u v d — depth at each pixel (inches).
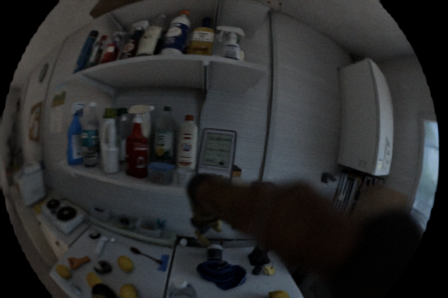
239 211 4.75
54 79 17.45
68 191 24.40
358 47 19.16
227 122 26.15
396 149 17.06
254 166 27.92
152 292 12.30
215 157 17.62
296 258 2.33
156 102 24.33
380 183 23.60
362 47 17.61
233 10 14.52
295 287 14.18
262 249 3.49
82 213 21.35
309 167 29.36
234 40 13.96
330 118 28.12
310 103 27.05
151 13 13.82
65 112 21.10
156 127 25.06
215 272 17.82
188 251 24.65
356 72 19.02
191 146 22.71
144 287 12.74
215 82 20.42
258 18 15.61
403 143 13.50
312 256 2.09
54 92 18.54
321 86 26.66
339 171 30.90
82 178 24.60
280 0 10.56
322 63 25.71
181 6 13.39
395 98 14.46
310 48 24.83
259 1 11.69
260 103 26.13
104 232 21.77
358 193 28.08
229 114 25.96
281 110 26.70
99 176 13.92
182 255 23.12
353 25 11.95
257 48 24.19
